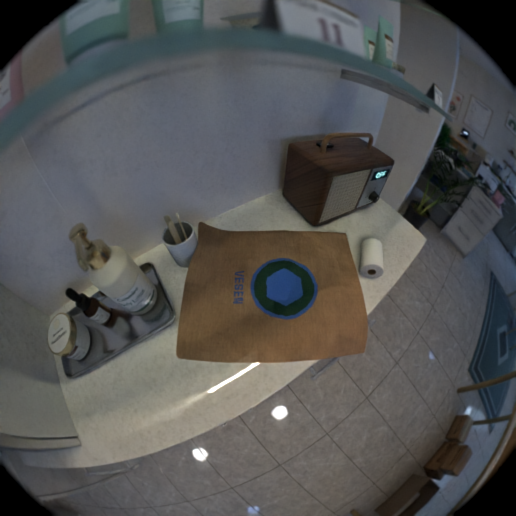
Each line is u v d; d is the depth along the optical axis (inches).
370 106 13.90
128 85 4.90
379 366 37.15
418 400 30.42
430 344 38.01
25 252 6.29
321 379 36.97
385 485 18.14
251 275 11.92
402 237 13.82
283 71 7.86
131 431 6.88
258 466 26.62
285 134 12.16
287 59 7.16
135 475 21.95
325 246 12.90
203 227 12.59
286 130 11.90
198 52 3.15
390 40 2.57
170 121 7.63
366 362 38.07
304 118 11.68
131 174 8.56
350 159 10.78
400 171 50.37
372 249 11.21
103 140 6.23
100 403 7.47
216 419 7.76
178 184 10.88
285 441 29.85
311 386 36.29
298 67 7.87
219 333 9.99
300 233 13.68
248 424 32.25
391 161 11.67
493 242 60.65
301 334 9.84
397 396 32.34
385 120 43.24
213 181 12.24
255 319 10.52
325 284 11.50
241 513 18.42
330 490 21.08
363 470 22.93
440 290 46.59
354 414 31.77
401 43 16.15
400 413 29.71
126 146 7.25
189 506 18.71
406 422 27.92
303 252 12.77
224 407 8.11
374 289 11.38
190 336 9.84
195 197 12.38
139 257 12.92
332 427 30.75
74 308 9.96
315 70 8.39
